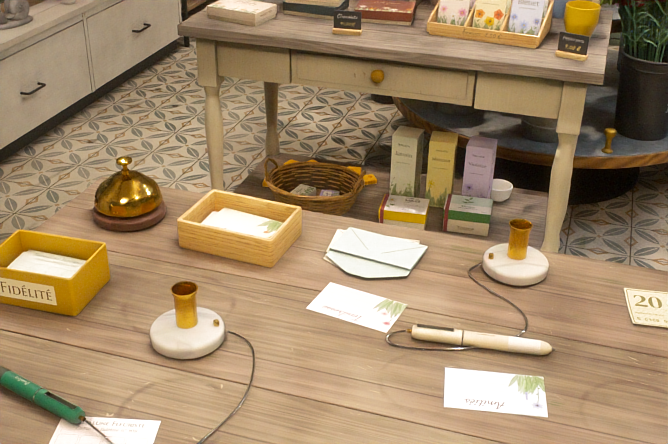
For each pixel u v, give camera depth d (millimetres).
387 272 947
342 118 3729
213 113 2361
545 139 2793
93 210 1040
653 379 802
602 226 2939
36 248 938
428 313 888
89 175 3211
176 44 4503
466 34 2154
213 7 2256
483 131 2872
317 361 817
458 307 898
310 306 894
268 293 915
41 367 802
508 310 895
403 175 2558
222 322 844
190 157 3361
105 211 1014
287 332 855
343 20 2169
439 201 2563
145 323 865
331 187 2633
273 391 781
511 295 919
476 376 801
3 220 2906
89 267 883
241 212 1031
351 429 737
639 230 2919
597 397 779
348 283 934
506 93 2090
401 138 2505
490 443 726
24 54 3264
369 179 2699
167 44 4330
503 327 869
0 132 3203
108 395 770
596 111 3043
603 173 3190
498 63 2017
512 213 2547
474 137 2503
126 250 985
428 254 989
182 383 786
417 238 1020
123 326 860
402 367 811
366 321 873
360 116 3752
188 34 2228
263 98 3919
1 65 3148
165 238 1010
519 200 2619
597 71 1967
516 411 760
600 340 853
